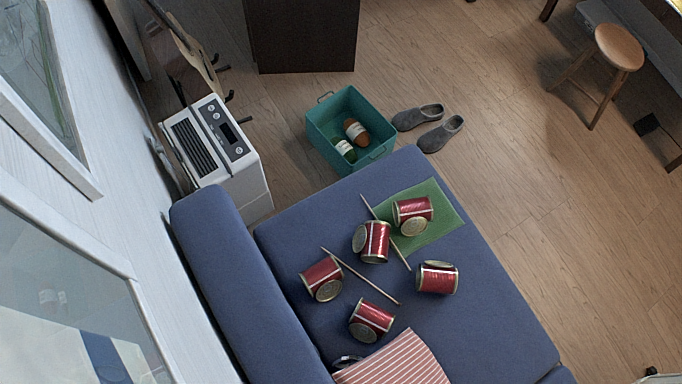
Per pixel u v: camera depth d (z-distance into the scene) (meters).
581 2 2.415
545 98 2.263
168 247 0.995
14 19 0.474
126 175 0.916
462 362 1.356
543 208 2.022
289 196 2.022
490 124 2.189
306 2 1.828
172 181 1.875
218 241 1.060
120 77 1.705
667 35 2.220
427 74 2.294
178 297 0.819
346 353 1.366
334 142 2.045
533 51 2.388
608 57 1.834
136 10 2.462
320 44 2.084
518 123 2.196
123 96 1.524
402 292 1.443
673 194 2.066
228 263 1.040
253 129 2.149
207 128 1.554
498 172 2.088
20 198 0.288
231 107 2.195
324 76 2.274
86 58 1.041
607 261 1.924
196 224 1.075
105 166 0.754
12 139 0.375
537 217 2.004
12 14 0.472
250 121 2.166
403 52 2.347
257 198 1.768
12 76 0.403
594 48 1.914
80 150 0.572
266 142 2.124
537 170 2.097
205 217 1.082
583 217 2.008
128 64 2.301
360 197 1.565
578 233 1.976
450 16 2.463
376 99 2.227
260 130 2.148
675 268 1.907
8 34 0.432
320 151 2.079
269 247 1.494
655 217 2.013
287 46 2.086
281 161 2.087
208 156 1.510
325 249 1.485
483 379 1.334
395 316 1.343
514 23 2.466
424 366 1.218
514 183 2.068
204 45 2.348
